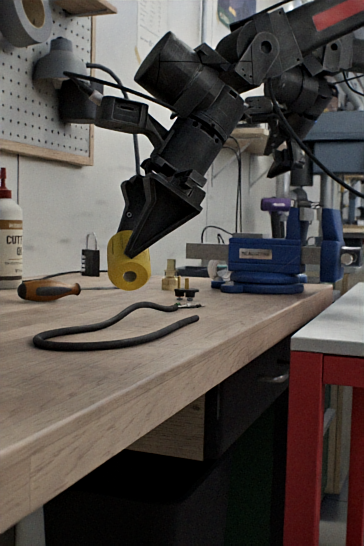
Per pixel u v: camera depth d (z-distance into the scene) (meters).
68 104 1.459
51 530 1.161
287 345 1.243
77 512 1.136
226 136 0.713
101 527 1.123
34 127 1.400
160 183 0.647
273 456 1.400
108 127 0.703
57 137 1.485
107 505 1.114
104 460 0.458
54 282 1.000
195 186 0.655
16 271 1.168
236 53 0.700
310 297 1.182
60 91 1.472
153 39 2.003
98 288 1.050
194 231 2.424
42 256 1.499
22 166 1.412
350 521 1.546
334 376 0.745
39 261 1.489
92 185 1.699
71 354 0.608
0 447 0.355
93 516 1.126
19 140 1.353
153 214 0.674
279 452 1.395
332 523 2.372
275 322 0.931
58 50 1.383
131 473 1.482
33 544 1.522
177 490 1.448
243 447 1.690
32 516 1.512
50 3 1.434
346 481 2.769
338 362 0.742
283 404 1.387
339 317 0.928
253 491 1.687
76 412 0.424
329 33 0.738
